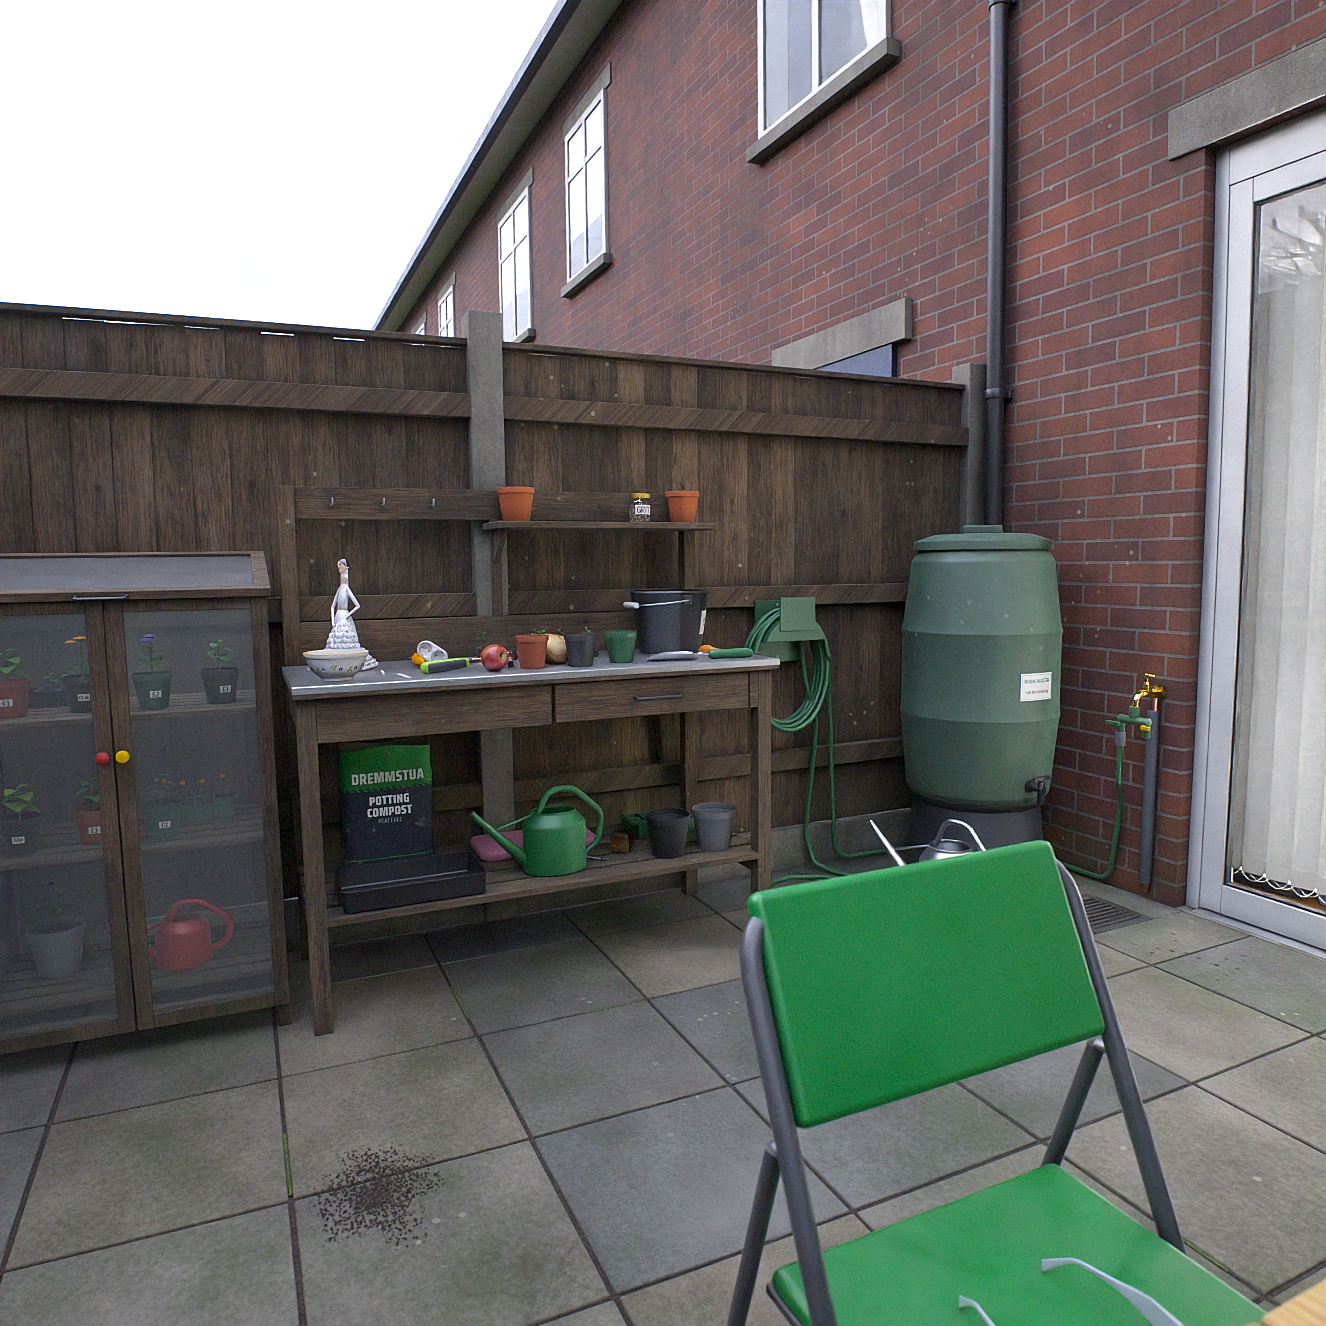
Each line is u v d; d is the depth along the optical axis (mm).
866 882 917
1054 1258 858
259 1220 1585
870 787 3595
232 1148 1787
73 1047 2177
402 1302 1404
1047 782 3175
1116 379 3083
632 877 2544
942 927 932
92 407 2417
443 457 2813
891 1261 885
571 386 2958
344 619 2406
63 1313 1371
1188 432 2857
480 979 2537
